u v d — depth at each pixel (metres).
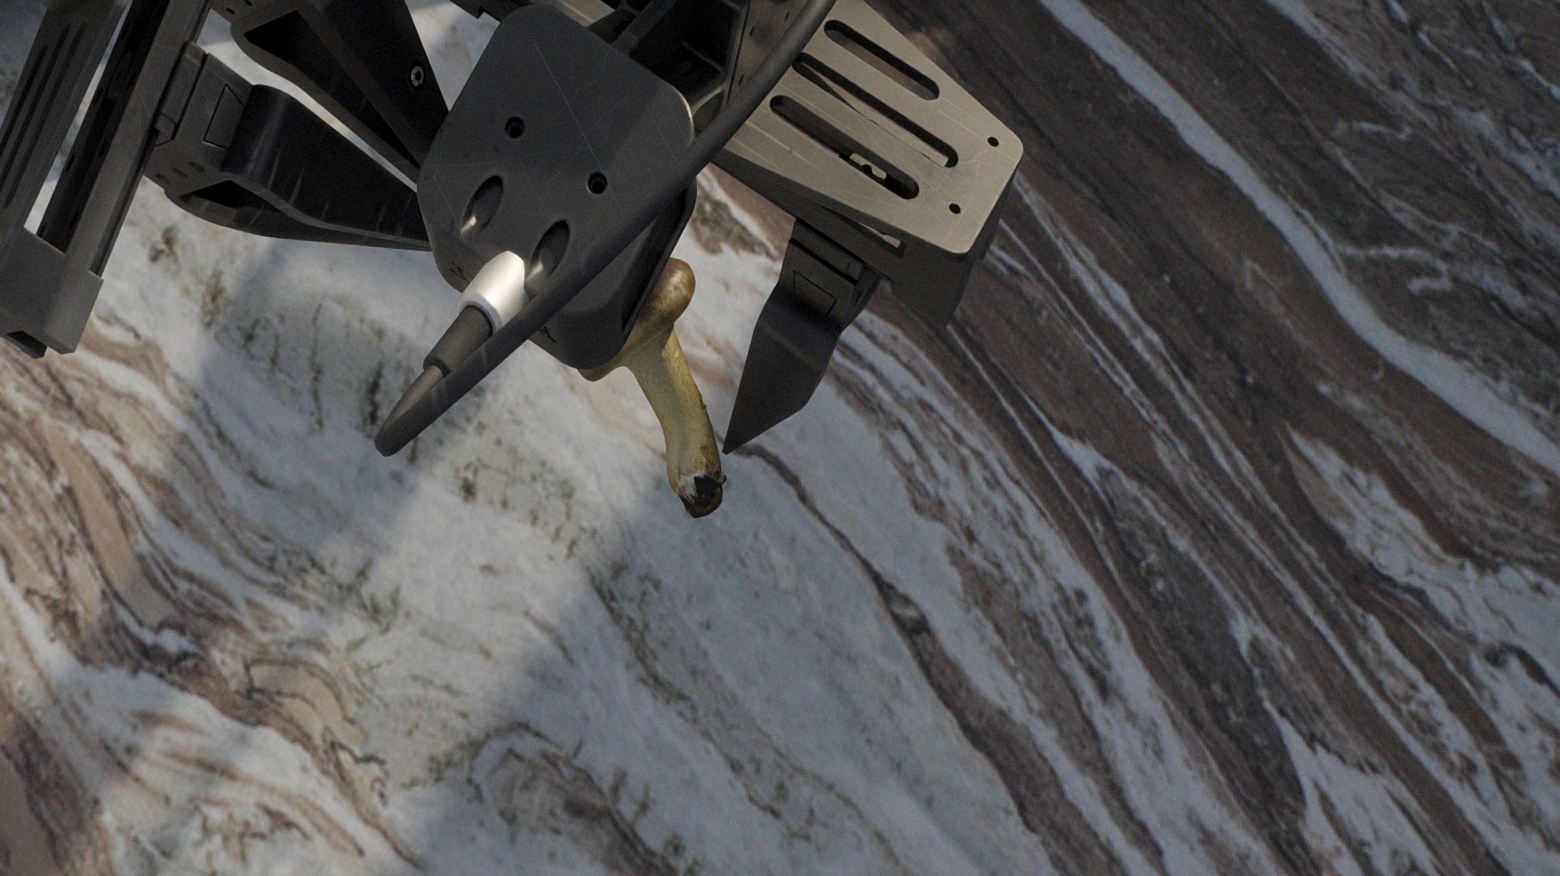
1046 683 0.799
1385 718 0.802
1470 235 0.861
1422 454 0.833
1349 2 0.890
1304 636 0.809
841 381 0.829
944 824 0.782
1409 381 0.842
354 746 0.779
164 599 0.791
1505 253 0.860
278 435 0.811
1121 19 0.882
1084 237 0.852
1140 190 0.860
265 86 0.483
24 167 0.462
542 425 0.818
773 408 0.539
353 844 0.769
